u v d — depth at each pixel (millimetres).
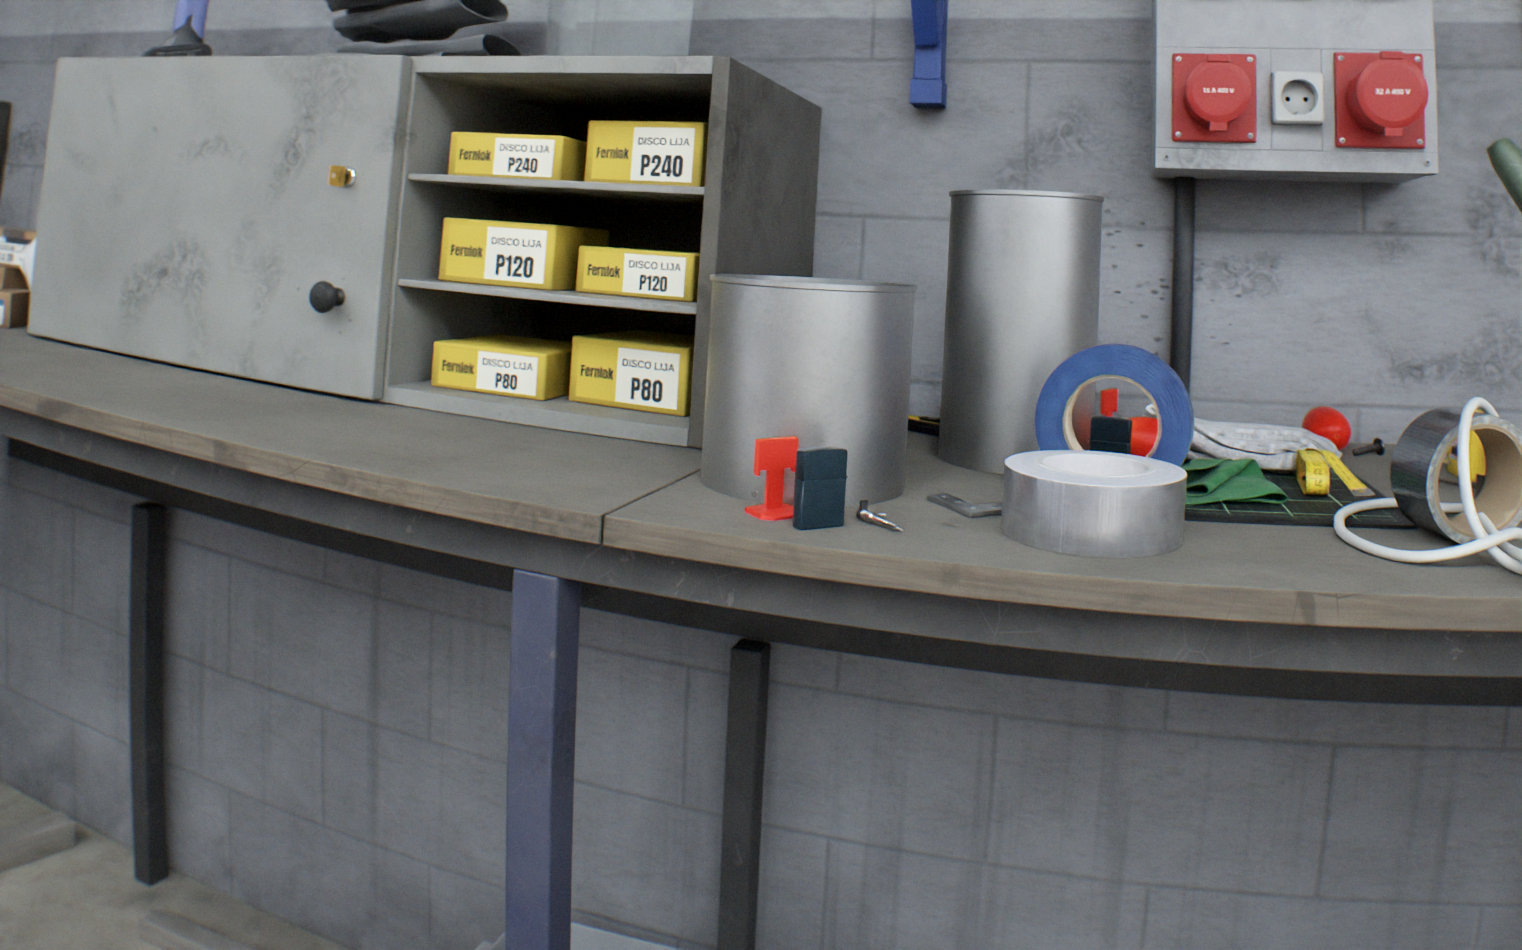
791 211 1200
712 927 1193
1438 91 1132
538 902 689
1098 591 602
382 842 1330
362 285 1049
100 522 1550
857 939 1145
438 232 1138
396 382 1062
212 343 1093
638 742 1258
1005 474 715
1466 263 1096
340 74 1097
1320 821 1036
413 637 1364
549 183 1036
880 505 773
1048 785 1123
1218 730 1085
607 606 1277
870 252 1280
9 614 1587
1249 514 753
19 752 1543
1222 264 1169
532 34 1454
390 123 1069
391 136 1066
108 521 1546
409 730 1345
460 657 1341
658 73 1018
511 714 718
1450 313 1092
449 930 1283
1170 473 692
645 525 683
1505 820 979
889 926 1139
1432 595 551
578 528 695
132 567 1447
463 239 1090
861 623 664
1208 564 630
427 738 1336
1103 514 650
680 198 1096
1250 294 1156
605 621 1295
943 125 1281
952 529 710
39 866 1336
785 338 775
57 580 1563
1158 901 1066
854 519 727
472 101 1201
